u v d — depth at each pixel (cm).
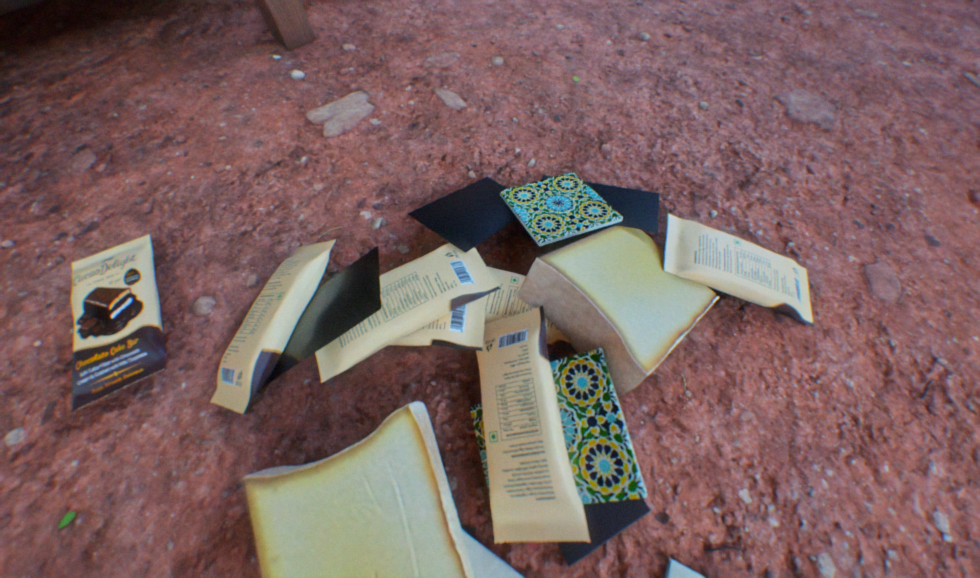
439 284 32.3
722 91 57.0
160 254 41.0
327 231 42.6
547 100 55.1
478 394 34.0
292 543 24.3
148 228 42.7
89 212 43.7
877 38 65.6
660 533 29.1
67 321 36.9
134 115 52.1
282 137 50.4
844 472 31.1
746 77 58.8
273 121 51.8
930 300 39.5
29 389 33.7
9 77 56.2
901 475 31.2
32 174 46.6
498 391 29.9
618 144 50.7
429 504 25.5
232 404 30.6
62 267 40.1
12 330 36.4
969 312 38.9
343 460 25.9
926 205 46.3
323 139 50.0
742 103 55.6
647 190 46.6
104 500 29.6
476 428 32.0
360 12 66.8
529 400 28.2
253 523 24.5
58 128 50.7
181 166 47.5
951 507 30.0
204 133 50.4
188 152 48.8
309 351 30.6
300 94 54.9
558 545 27.9
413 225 43.5
